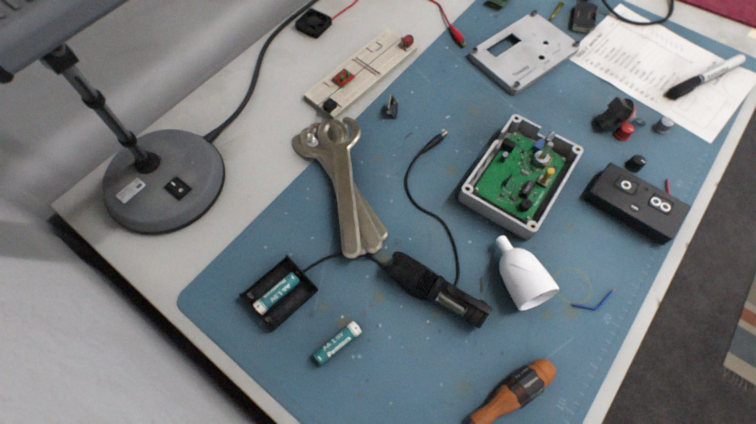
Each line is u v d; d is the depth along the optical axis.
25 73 0.392
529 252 0.406
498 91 0.535
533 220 0.448
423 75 0.548
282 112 0.523
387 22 0.595
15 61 0.156
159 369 0.328
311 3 0.605
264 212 0.459
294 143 0.496
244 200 0.468
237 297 0.417
